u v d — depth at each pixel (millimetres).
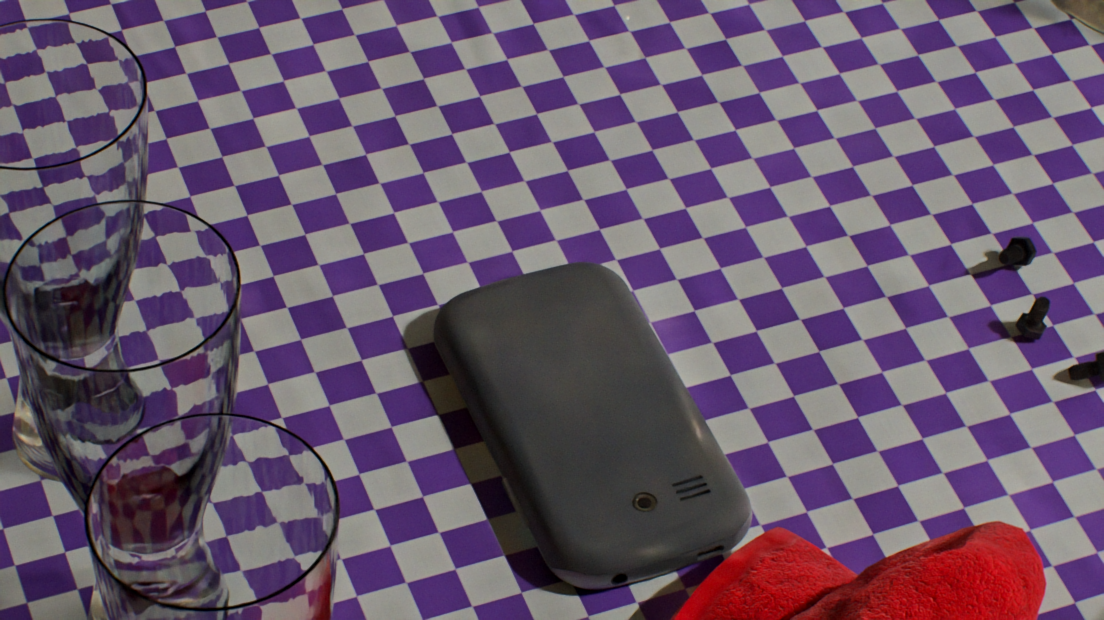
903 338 995
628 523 917
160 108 1062
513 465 935
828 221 1032
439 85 1074
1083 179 1051
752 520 938
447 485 944
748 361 985
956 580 817
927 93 1080
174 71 1075
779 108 1072
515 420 945
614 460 934
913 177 1049
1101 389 982
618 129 1061
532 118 1064
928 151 1059
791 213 1034
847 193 1042
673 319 998
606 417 947
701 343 990
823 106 1073
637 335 972
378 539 928
